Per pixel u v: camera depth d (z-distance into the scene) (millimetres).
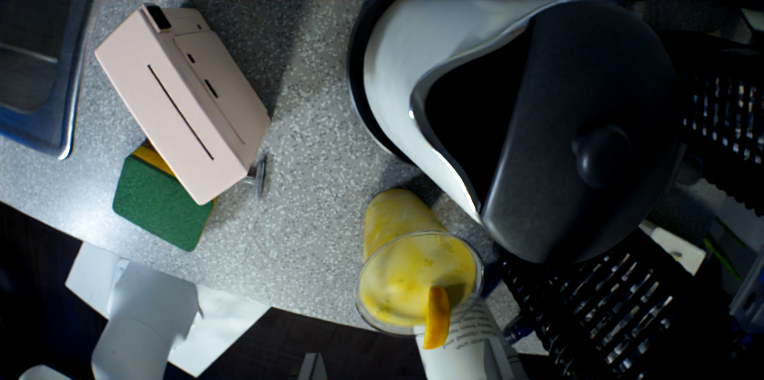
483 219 154
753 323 1057
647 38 128
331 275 417
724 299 2128
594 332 280
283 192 374
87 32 282
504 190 148
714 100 238
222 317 665
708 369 149
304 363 181
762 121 184
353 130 358
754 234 969
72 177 338
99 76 304
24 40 402
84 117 317
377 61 256
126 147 336
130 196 323
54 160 327
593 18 123
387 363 1743
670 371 186
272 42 319
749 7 317
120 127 327
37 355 1571
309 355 188
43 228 1282
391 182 383
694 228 474
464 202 171
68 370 1627
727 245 1657
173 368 1646
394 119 237
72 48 285
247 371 1683
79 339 1535
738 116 249
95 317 1486
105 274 606
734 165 274
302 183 373
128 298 518
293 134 353
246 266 402
